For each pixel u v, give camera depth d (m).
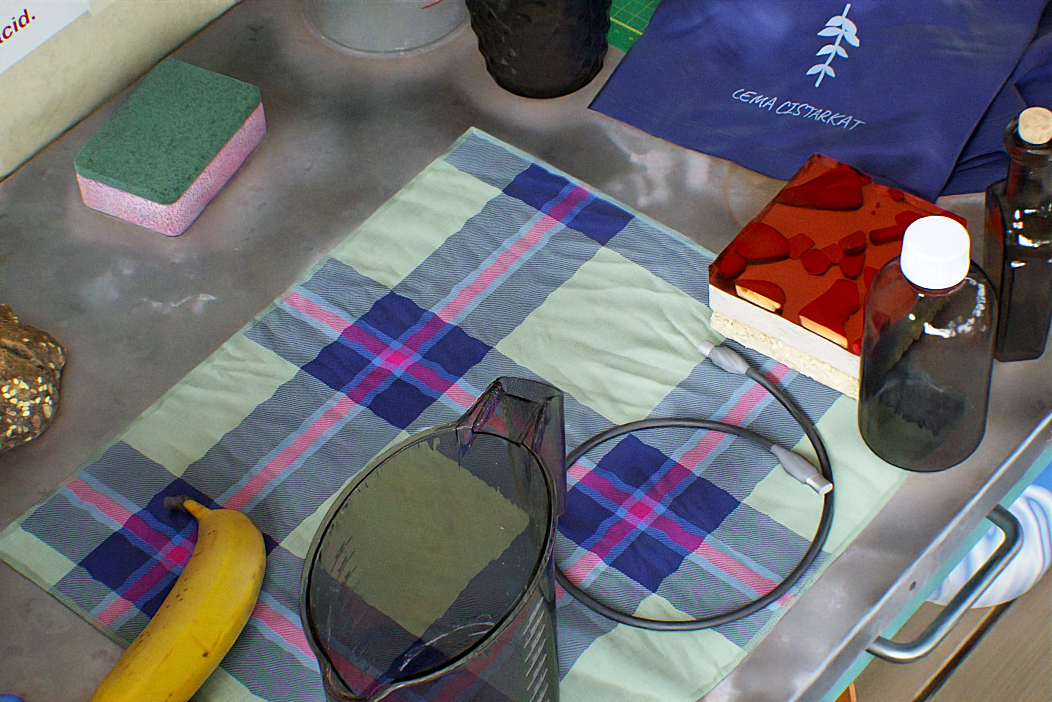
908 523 1.267
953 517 1.268
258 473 1.308
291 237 1.418
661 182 1.430
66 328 1.382
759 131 1.448
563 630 1.227
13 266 1.415
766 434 1.307
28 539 1.288
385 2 1.542
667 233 1.403
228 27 1.535
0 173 1.464
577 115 1.469
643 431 1.312
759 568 1.252
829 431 1.306
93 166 1.416
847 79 1.449
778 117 1.448
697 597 1.243
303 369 1.352
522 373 1.342
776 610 1.236
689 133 1.451
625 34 1.507
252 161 1.459
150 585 1.265
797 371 1.333
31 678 1.234
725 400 1.323
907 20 1.468
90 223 1.433
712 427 1.307
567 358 1.348
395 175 1.445
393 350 1.357
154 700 1.184
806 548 1.259
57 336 1.379
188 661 1.195
